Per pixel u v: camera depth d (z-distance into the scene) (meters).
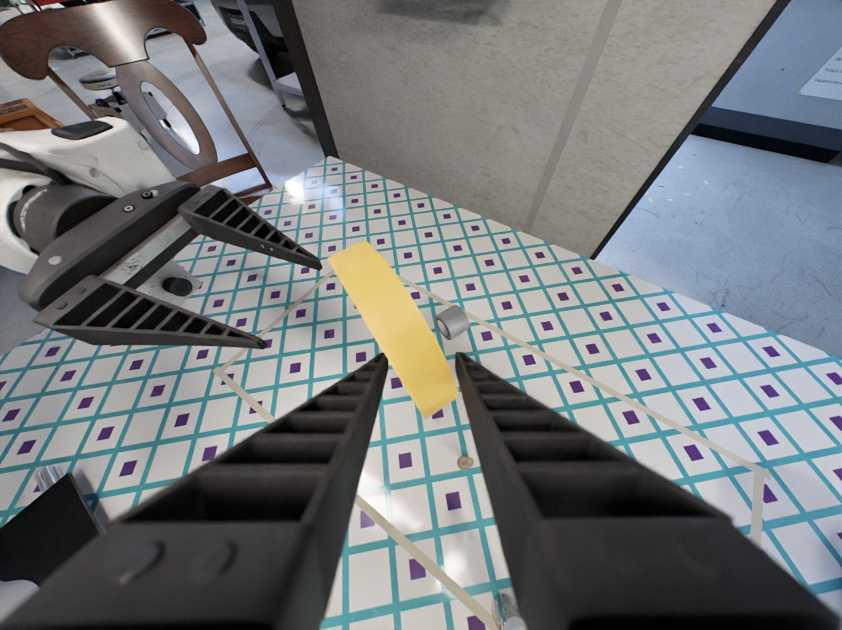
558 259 0.688
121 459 0.471
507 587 0.367
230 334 0.153
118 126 0.194
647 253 1.633
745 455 0.440
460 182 1.159
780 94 1.955
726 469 0.431
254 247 0.195
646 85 0.641
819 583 0.358
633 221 1.793
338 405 0.088
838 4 1.621
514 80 0.788
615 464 0.056
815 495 0.409
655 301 0.608
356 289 0.112
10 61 0.791
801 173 2.010
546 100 0.777
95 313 0.144
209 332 0.151
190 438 0.485
